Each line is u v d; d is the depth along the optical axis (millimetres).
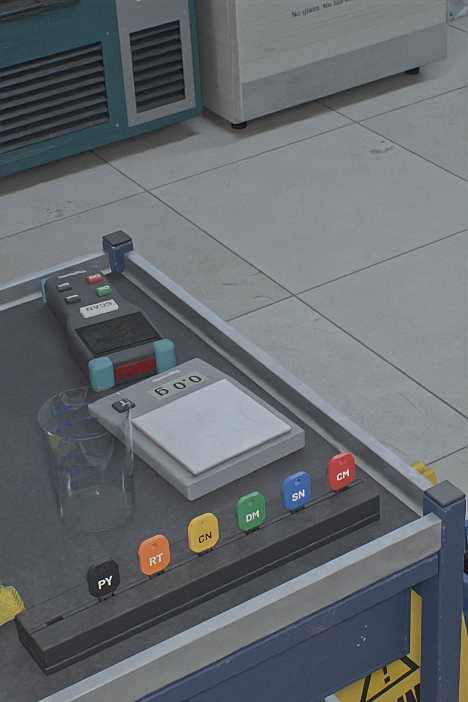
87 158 3962
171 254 3490
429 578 1183
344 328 3172
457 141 3923
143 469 1243
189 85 3931
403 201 3652
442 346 3091
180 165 3893
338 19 3979
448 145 3905
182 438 1235
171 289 1455
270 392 1333
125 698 1030
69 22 3656
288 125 4068
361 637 1196
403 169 3801
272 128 4058
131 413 1281
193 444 1227
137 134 3910
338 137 3986
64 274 1470
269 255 3459
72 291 1441
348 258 3427
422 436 2831
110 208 3708
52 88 3725
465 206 3612
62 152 3808
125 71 3805
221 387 1295
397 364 3044
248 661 1086
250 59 3879
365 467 1231
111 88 3805
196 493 1197
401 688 1790
